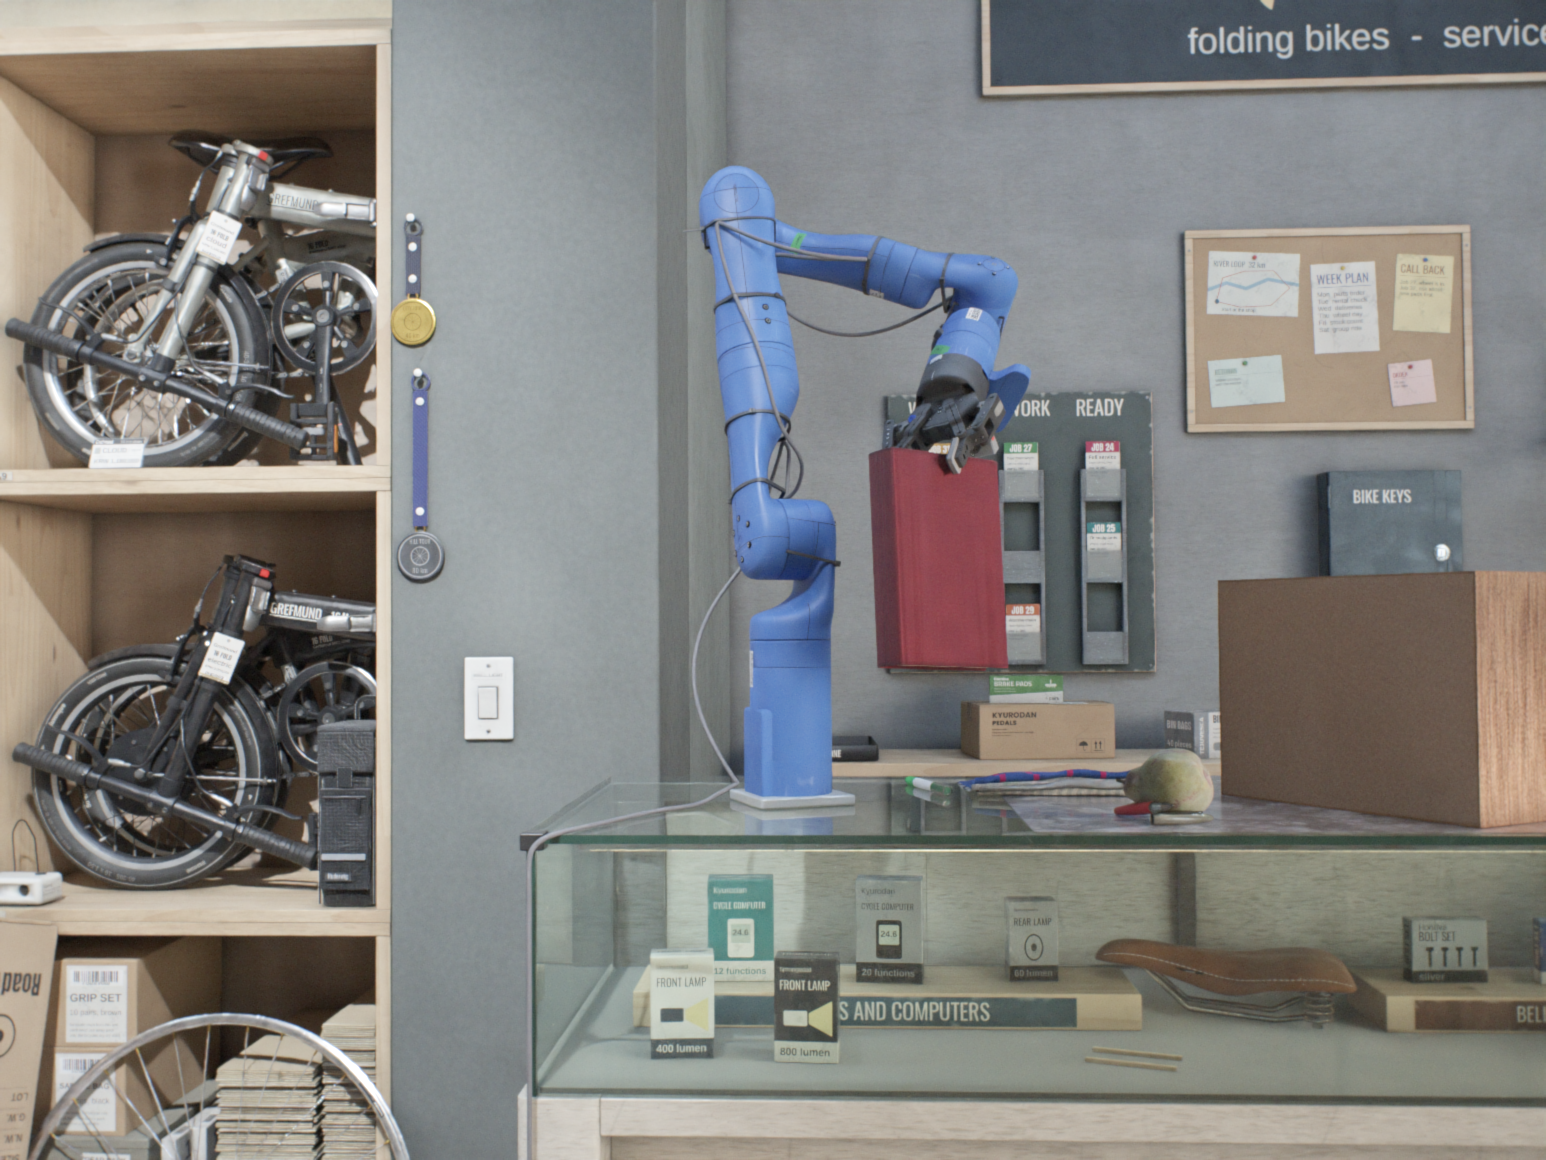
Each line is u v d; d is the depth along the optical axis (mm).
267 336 2421
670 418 2367
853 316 3580
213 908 2261
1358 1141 1388
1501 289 3499
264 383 2414
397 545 2221
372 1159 2251
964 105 3580
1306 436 3513
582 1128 1423
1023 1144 1469
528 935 1412
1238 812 1560
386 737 2246
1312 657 1604
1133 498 3513
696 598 2764
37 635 2490
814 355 3582
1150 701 3515
